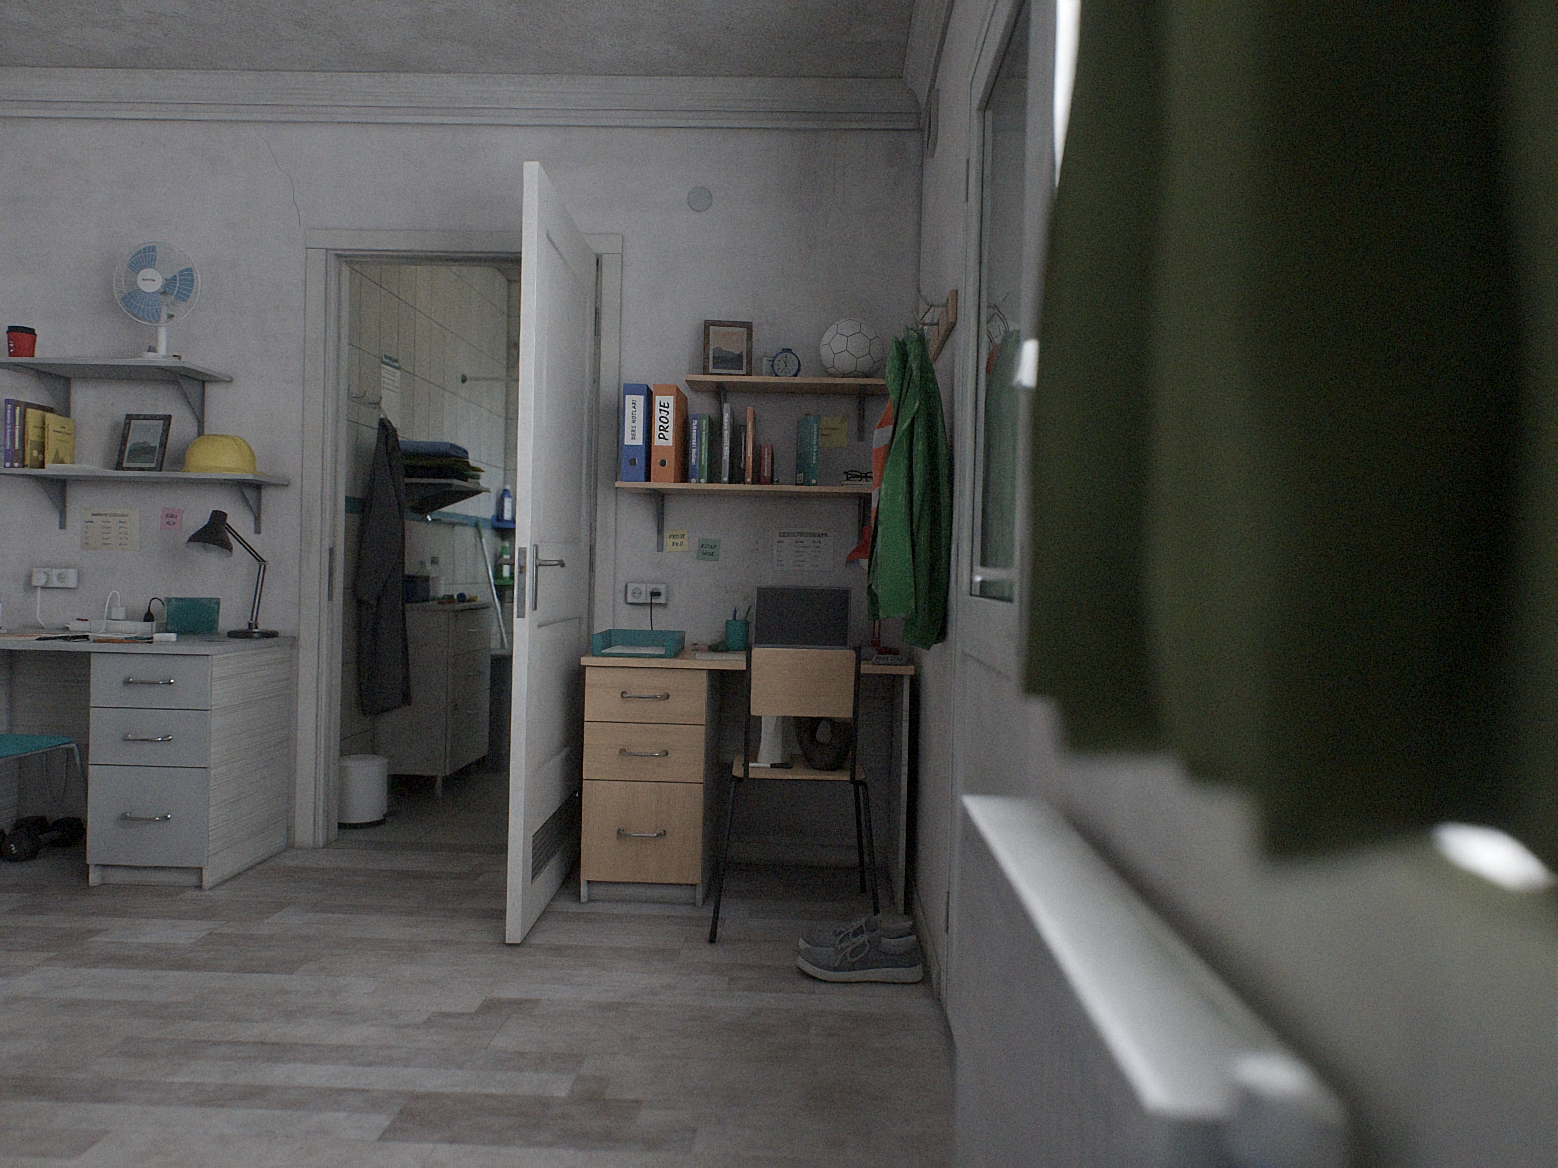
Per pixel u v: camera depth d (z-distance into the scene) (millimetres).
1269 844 364
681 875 3376
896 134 3878
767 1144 2007
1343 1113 593
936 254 3292
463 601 5068
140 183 3973
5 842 3711
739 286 3902
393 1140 1991
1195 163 480
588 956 2942
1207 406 476
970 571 2496
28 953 2874
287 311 3959
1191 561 484
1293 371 371
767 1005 2642
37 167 3986
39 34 3656
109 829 3437
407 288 5056
